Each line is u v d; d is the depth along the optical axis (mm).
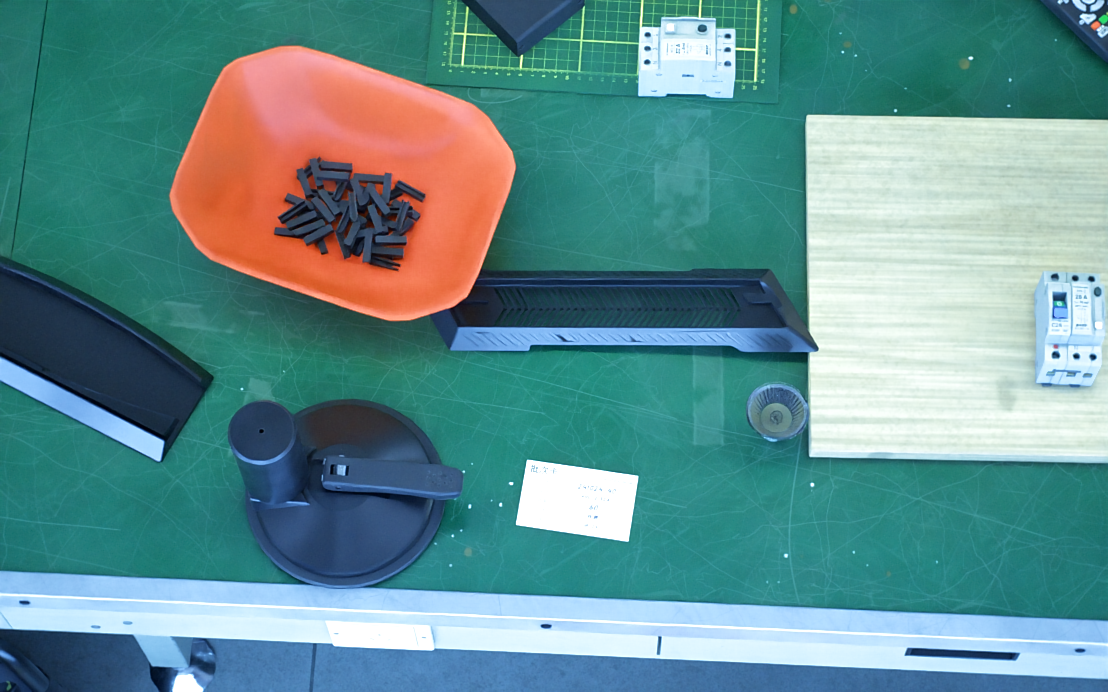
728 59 2171
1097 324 2041
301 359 2128
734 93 2212
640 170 2189
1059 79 2216
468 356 2128
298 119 2177
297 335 2136
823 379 2097
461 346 2127
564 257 2160
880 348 2107
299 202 2157
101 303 2141
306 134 2184
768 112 2207
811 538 2066
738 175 2186
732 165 2189
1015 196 2156
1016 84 2215
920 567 2056
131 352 2128
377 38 2238
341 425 2075
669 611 2044
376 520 2042
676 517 2074
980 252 2137
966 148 2173
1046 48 2227
